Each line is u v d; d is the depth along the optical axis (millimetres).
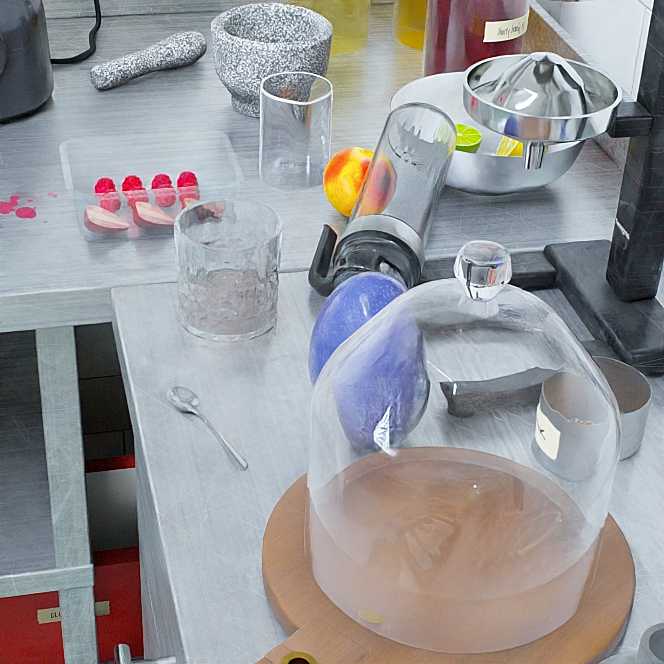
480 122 1024
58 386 1284
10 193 1331
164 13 1744
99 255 1241
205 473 993
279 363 1112
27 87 1448
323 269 1214
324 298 1196
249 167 1397
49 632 1709
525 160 1072
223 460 1006
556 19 1639
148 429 1033
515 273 1203
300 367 1108
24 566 1405
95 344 2029
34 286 1192
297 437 1032
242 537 938
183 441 1022
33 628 1699
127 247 1254
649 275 1142
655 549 945
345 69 1618
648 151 1078
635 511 978
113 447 2140
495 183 1310
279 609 861
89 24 1703
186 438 1026
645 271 1139
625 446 1017
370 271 995
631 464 1022
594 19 1536
